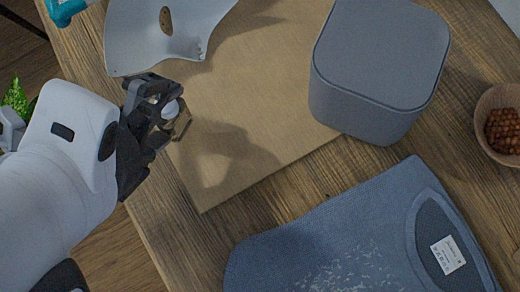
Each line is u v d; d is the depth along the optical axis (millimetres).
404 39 514
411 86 497
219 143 625
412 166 575
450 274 529
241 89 647
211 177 612
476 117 591
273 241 548
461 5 686
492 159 616
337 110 554
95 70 666
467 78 651
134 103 470
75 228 366
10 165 354
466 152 619
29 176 346
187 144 626
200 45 653
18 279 306
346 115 556
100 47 676
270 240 548
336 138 629
